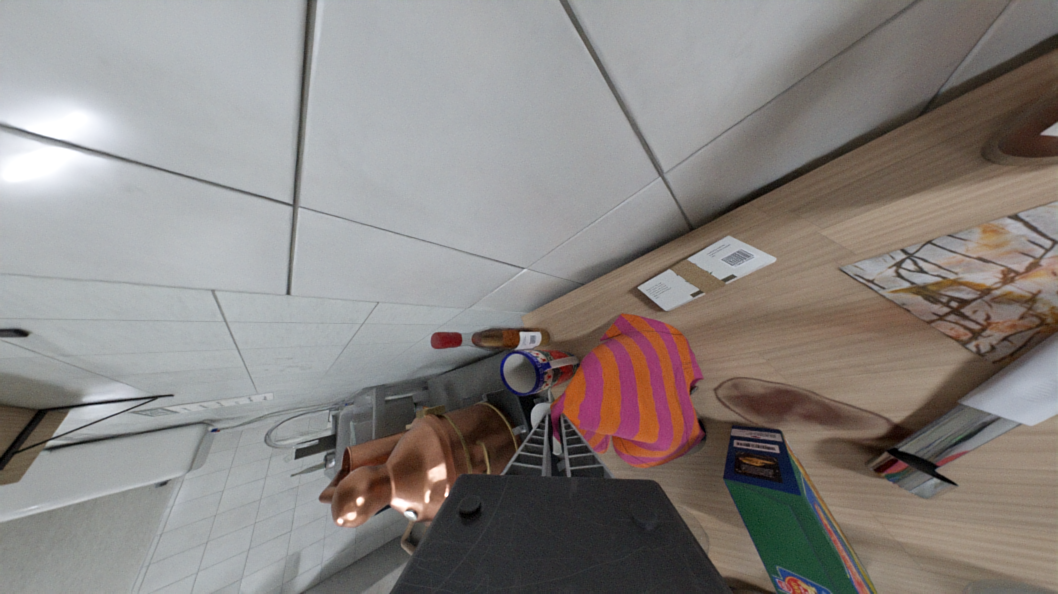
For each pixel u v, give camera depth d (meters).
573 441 0.123
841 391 0.199
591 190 0.214
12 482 0.417
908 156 0.195
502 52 0.113
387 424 1.175
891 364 0.185
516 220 0.231
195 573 1.668
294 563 1.929
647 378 0.214
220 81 0.101
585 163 0.185
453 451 0.516
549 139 0.159
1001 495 0.149
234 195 0.148
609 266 0.395
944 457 0.162
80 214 0.139
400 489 0.484
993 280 0.162
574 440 0.123
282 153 0.132
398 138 0.138
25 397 0.369
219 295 0.235
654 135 0.174
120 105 0.102
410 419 1.257
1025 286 0.154
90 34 0.084
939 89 0.195
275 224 0.175
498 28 0.105
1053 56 0.160
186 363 0.383
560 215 0.239
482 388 0.976
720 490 0.242
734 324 0.256
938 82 0.186
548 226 0.252
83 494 0.808
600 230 0.282
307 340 0.404
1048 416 0.139
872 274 0.197
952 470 0.161
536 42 0.112
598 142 0.170
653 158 0.198
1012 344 0.154
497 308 0.474
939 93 0.198
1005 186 0.165
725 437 0.246
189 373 0.430
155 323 0.257
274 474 2.156
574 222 0.255
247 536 1.879
